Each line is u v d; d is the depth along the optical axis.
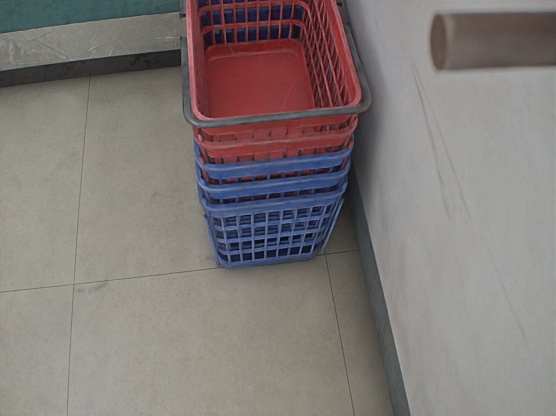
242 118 0.954
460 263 0.793
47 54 1.515
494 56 0.307
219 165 1.040
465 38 0.302
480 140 0.708
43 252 1.307
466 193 0.760
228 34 1.386
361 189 1.295
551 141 0.551
